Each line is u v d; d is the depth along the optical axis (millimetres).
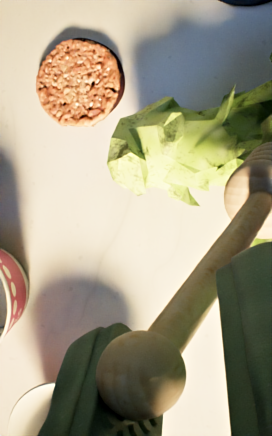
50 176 406
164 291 393
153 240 393
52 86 394
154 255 393
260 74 371
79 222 403
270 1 367
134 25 387
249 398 62
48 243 409
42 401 395
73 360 96
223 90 377
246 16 371
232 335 76
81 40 393
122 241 397
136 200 394
